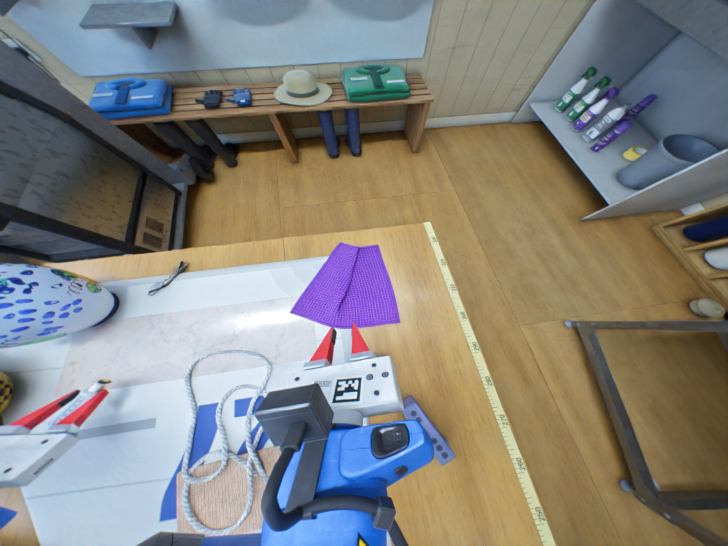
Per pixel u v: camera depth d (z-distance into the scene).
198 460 0.425
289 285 0.578
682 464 0.922
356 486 0.144
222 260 0.604
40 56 1.038
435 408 0.474
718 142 1.249
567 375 1.050
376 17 1.060
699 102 1.283
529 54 1.320
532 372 1.052
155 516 0.400
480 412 0.472
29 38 0.976
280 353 0.511
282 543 0.123
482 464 0.437
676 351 1.101
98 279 0.577
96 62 1.081
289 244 0.627
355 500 0.130
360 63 1.246
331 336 0.327
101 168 0.879
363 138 1.683
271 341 0.521
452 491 0.420
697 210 1.383
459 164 1.590
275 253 0.615
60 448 0.331
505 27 1.174
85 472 0.422
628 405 1.004
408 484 0.423
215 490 0.412
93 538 0.387
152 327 0.529
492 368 1.056
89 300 0.459
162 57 1.097
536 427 0.965
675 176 0.976
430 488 0.422
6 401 0.443
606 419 0.981
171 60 1.113
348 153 1.616
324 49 1.155
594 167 1.365
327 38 1.112
